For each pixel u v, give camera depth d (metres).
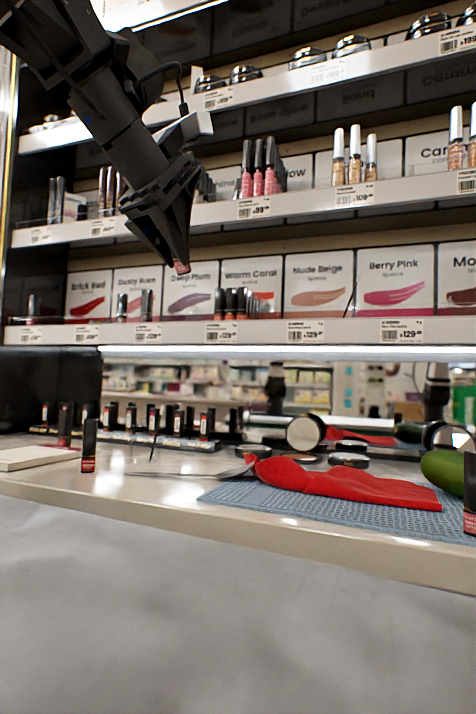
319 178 0.767
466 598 0.183
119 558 0.209
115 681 0.123
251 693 0.120
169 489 0.435
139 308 0.888
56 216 0.799
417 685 0.127
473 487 0.316
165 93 0.907
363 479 0.478
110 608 0.162
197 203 0.724
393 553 0.304
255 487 0.449
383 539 0.310
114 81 0.374
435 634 0.154
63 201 0.808
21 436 0.797
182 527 0.367
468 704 0.121
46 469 0.507
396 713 0.116
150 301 0.716
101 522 0.262
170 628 0.151
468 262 0.667
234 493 0.419
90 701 0.115
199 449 0.689
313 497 0.416
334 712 0.115
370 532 0.324
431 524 0.343
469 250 0.668
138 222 0.456
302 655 0.138
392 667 0.135
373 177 0.617
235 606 0.167
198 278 0.842
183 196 0.463
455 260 0.674
